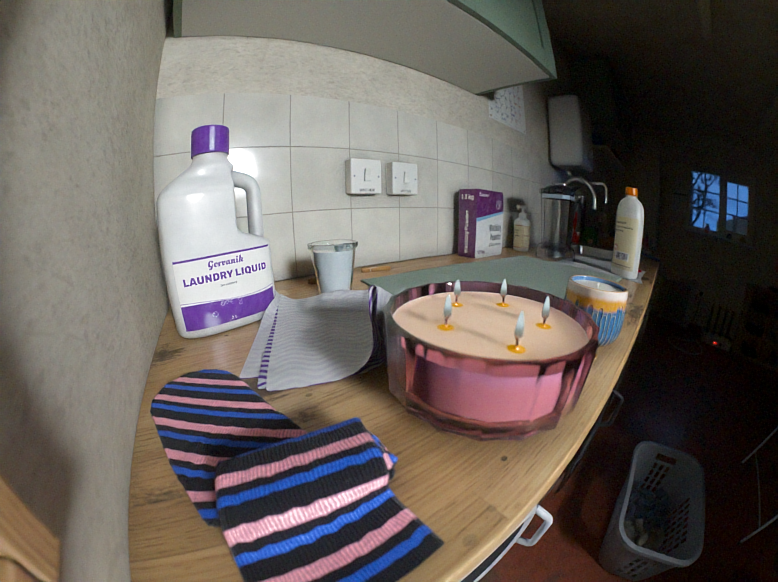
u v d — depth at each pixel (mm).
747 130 704
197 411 196
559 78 1161
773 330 946
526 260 812
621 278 627
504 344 186
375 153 670
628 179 2094
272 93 493
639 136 2087
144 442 154
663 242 2211
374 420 205
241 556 90
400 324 225
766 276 1022
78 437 84
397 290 513
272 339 332
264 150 521
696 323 1946
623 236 612
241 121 472
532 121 1056
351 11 376
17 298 55
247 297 373
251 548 94
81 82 84
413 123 706
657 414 1113
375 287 291
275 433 183
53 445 59
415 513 128
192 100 397
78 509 55
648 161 1831
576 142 1032
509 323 220
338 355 293
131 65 177
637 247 580
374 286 288
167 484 126
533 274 634
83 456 81
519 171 1049
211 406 205
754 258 1152
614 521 574
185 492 124
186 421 183
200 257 312
